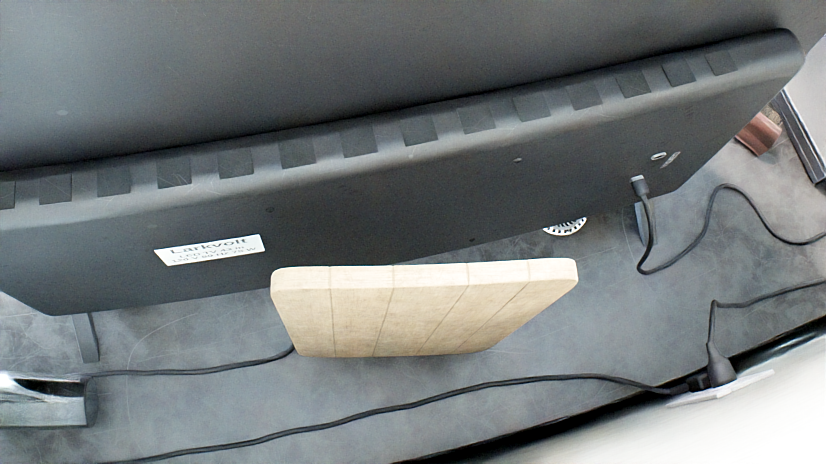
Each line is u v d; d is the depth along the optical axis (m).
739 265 0.776
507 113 0.497
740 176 0.853
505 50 0.475
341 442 0.669
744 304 0.724
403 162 0.484
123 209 0.460
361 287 0.425
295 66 0.435
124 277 0.586
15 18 0.342
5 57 0.367
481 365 0.720
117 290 0.619
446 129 0.489
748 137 0.866
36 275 0.546
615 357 0.717
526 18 0.446
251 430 0.676
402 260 0.713
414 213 0.581
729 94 0.527
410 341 0.629
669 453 0.322
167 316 0.754
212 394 0.700
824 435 0.209
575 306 0.758
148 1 0.354
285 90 0.457
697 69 0.517
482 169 0.525
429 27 0.430
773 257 0.779
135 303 0.670
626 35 0.499
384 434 0.674
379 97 0.493
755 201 0.829
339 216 0.546
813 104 0.867
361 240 0.617
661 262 0.786
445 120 0.494
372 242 0.630
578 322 0.746
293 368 0.720
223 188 0.467
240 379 0.711
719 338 0.721
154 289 0.635
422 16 0.418
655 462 0.310
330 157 0.478
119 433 0.667
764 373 0.525
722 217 0.818
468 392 0.701
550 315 0.753
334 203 0.518
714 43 0.540
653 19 0.488
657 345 0.723
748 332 0.722
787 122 0.884
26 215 0.449
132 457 0.651
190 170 0.468
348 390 0.705
